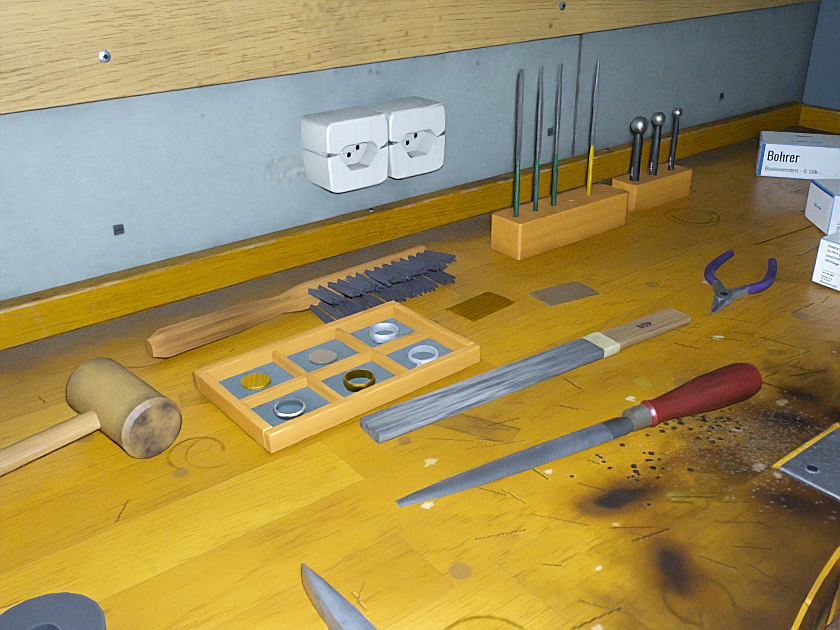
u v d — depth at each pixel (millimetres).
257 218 733
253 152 709
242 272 720
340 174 719
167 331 595
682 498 454
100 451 501
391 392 540
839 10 1142
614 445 500
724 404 525
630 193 866
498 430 516
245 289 712
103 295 650
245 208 723
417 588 397
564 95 915
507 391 550
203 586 400
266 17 649
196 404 548
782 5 1068
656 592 393
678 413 513
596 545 422
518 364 574
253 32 647
